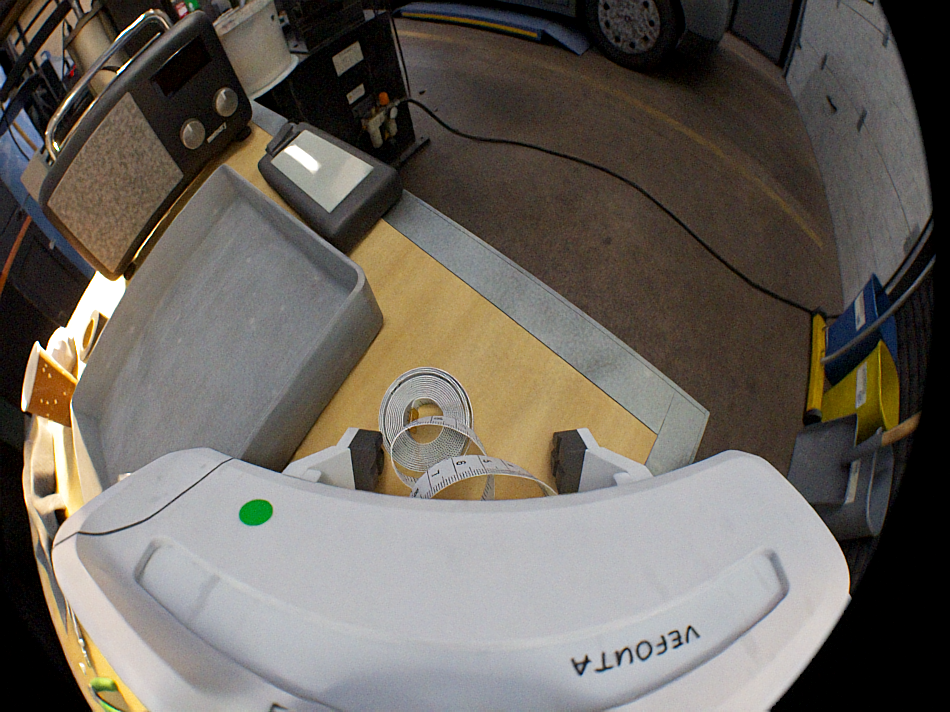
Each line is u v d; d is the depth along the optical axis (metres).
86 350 0.181
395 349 0.156
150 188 0.227
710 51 1.058
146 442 0.142
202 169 0.279
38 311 0.420
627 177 1.083
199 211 0.214
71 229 0.156
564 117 1.326
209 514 0.052
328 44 0.826
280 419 0.114
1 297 0.257
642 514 0.050
